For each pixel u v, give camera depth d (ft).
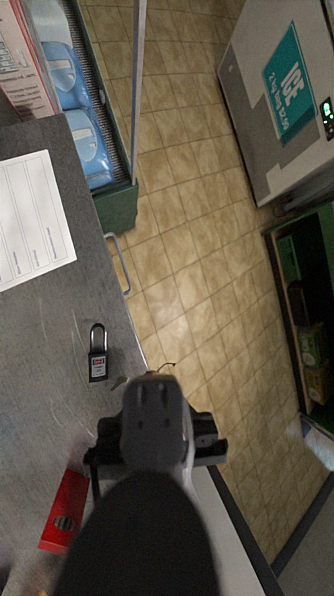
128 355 0.971
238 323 4.764
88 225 0.900
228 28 4.818
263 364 5.119
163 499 0.186
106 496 0.191
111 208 2.433
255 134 4.091
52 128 0.832
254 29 3.187
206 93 4.484
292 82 2.959
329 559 4.869
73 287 0.875
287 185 3.797
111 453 0.480
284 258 4.684
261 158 4.183
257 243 5.041
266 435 5.206
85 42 2.144
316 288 5.209
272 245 4.938
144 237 3.876
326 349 4.851
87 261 0.899
